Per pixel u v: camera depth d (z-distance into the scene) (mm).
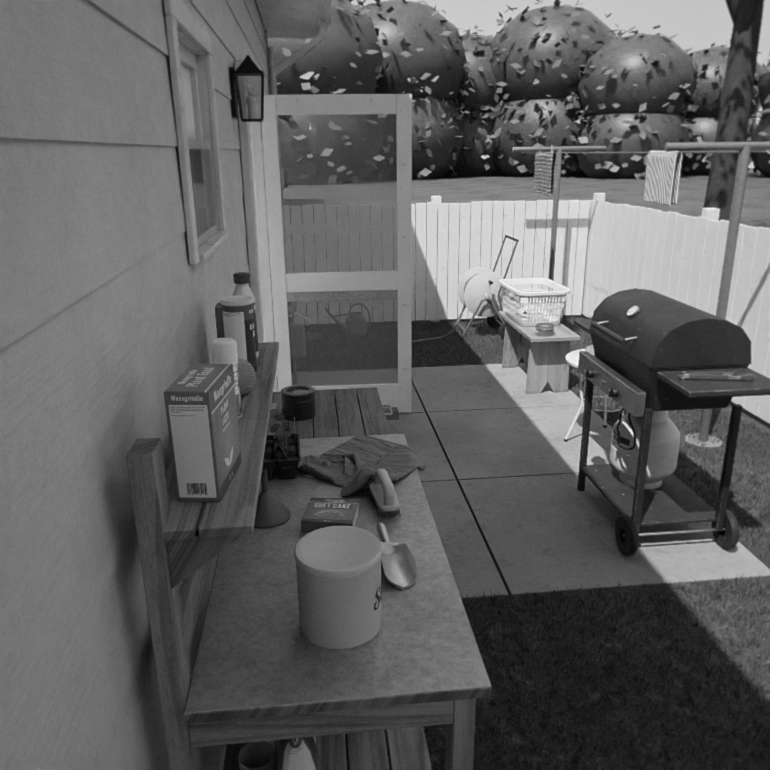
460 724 1210
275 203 4310
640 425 3308
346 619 1239
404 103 4180
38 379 801
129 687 1114
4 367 718
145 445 1026
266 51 6165
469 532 3314
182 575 1072
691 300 5334
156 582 1060
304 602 1258
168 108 1626
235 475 1209
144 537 1034
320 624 1248
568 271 7318
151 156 1441
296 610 1367
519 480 3830
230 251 2729
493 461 4068
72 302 911
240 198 3282
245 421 1452
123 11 1244
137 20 1348
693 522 3115
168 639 1093
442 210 6981
